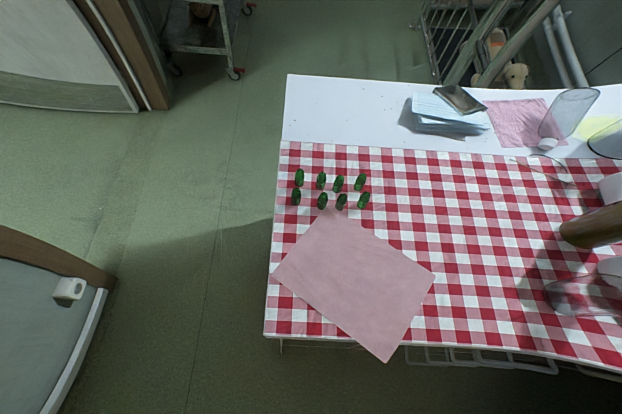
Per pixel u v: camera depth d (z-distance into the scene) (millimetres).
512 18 2316
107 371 1273
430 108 809
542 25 2153
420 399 1292
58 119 1796
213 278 1455
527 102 883
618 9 1800
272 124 1876
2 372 987
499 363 681
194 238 1535
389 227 691
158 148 1753
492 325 612
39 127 1763
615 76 1711
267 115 1904
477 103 821
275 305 604
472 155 792
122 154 1722
